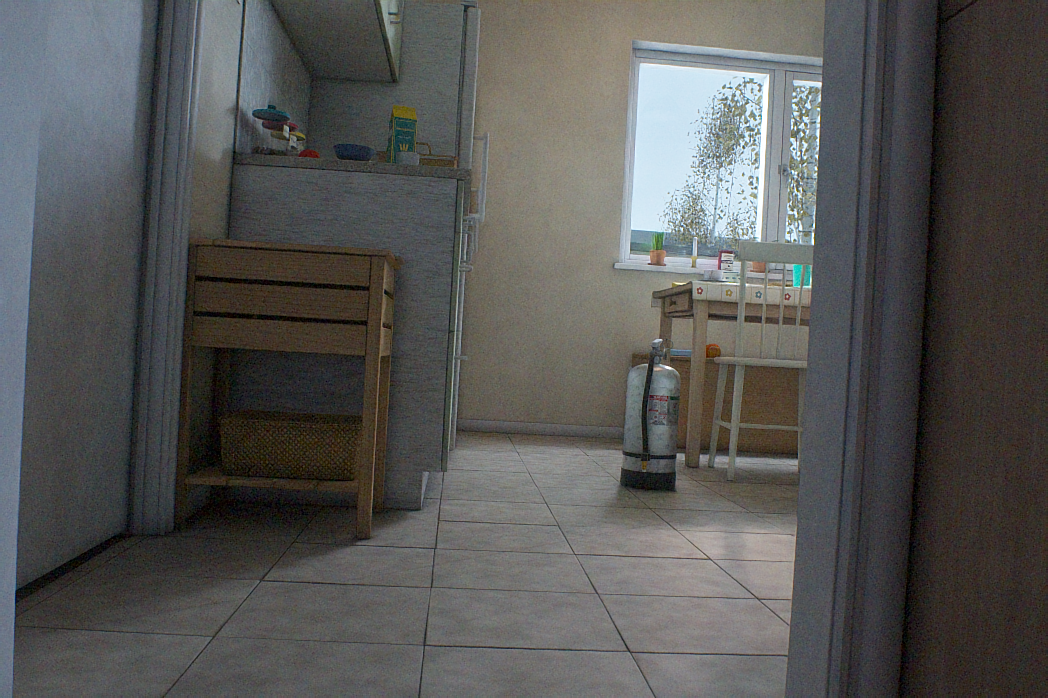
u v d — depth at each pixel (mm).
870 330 855
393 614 1376
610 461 3532
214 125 2039
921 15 852
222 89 2084
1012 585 705
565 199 4494
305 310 1876
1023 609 689
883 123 858
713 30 4546
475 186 4459
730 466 3138
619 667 1197
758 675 1193
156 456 1790
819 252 948
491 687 1101
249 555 1685
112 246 1625
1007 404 728
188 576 1511
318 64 3036
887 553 853
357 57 2939
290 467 1930
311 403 2237
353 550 1783
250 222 2222
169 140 1788
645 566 1790
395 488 2256
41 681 1017
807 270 3589
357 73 3117
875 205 854
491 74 4461
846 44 904
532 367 4487
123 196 1663
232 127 2197
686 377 4203
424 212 2255
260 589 1466
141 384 1776
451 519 2160
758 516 2455
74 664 1078
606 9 4503
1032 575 681
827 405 905
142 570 1529
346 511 2184
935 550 824
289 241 2230
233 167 2218
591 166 4503
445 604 1444
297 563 1650
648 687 1129
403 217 2251
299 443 1926
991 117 771
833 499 877
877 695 853
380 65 3013
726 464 3657
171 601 1362
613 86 4508
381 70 3068
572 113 4493
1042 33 703
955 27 837
